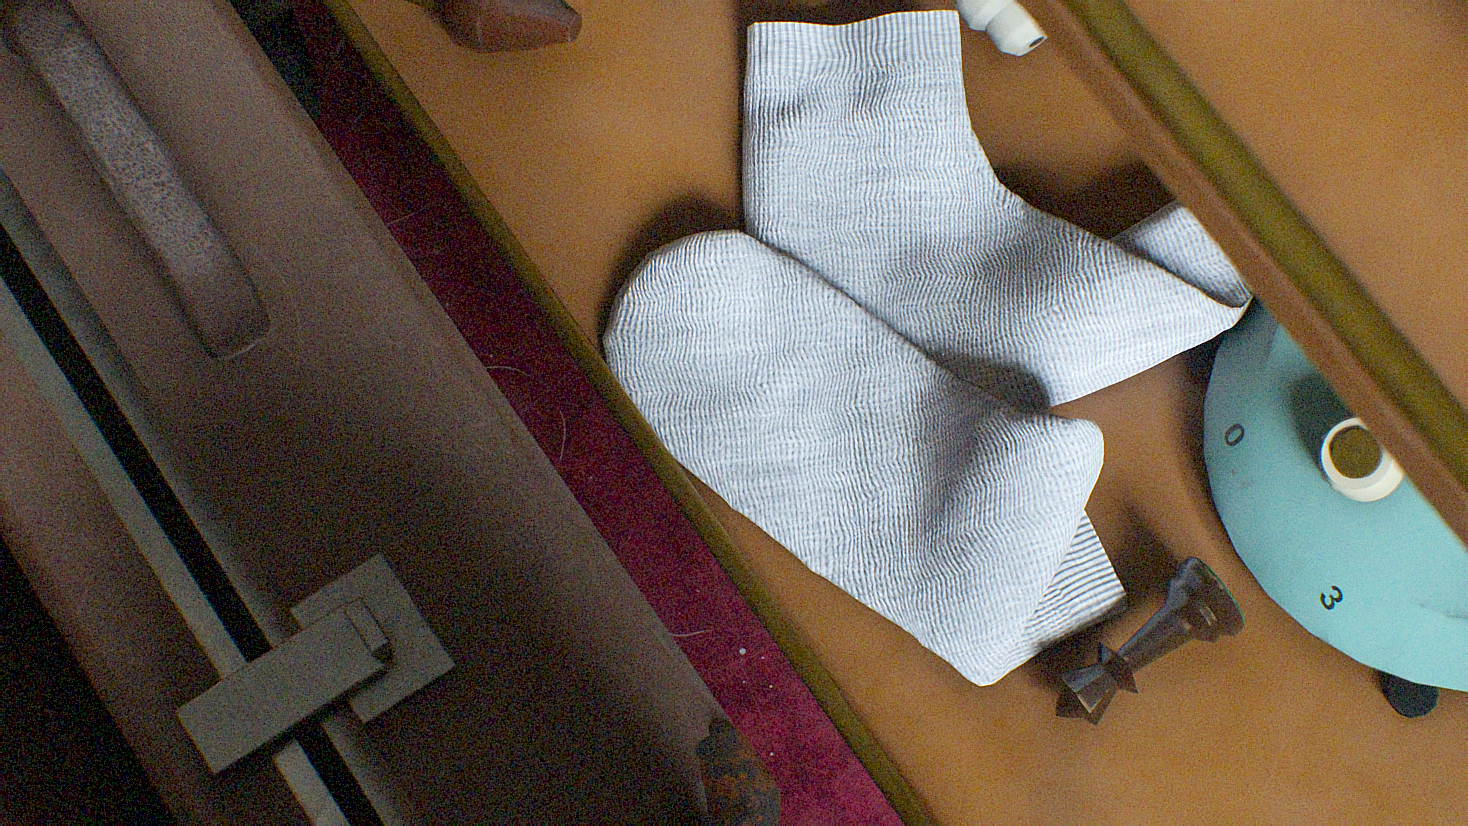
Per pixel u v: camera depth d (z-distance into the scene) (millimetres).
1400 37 435
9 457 792
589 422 1171
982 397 912
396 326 806
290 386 799
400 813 751
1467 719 906
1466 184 425
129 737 768
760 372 942
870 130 977
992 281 947
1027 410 899
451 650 769
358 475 789
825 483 928
